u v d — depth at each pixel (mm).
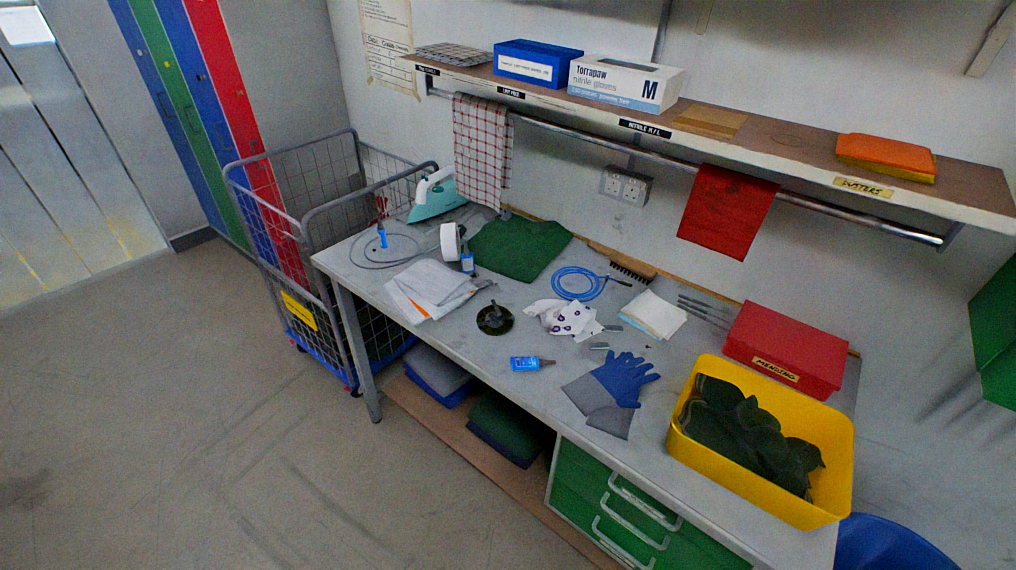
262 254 2446
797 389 1011
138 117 2357
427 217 1495
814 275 1094
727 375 960
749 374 931
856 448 1247
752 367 1057
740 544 755
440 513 1615
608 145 1086
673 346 1111
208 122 2008
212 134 2049
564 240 1436
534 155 1457
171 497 1619
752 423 919
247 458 1748
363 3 1599
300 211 1996
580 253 1418
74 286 2500
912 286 978
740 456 861
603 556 1360
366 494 1658
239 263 2731
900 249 959
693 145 876
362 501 1637
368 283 1254
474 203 1618
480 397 1671
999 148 795
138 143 2402
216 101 1839
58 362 2078
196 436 1813
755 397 938
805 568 726
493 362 1044
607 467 970
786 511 758
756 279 1191
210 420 1873
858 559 1146
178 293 2491
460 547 1529
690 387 986
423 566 1479
